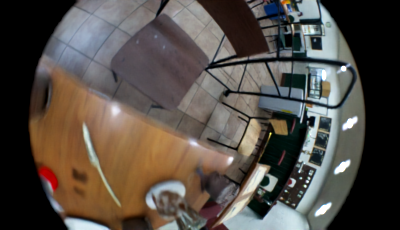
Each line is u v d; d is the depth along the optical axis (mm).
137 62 390
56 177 83
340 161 1292
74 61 410
